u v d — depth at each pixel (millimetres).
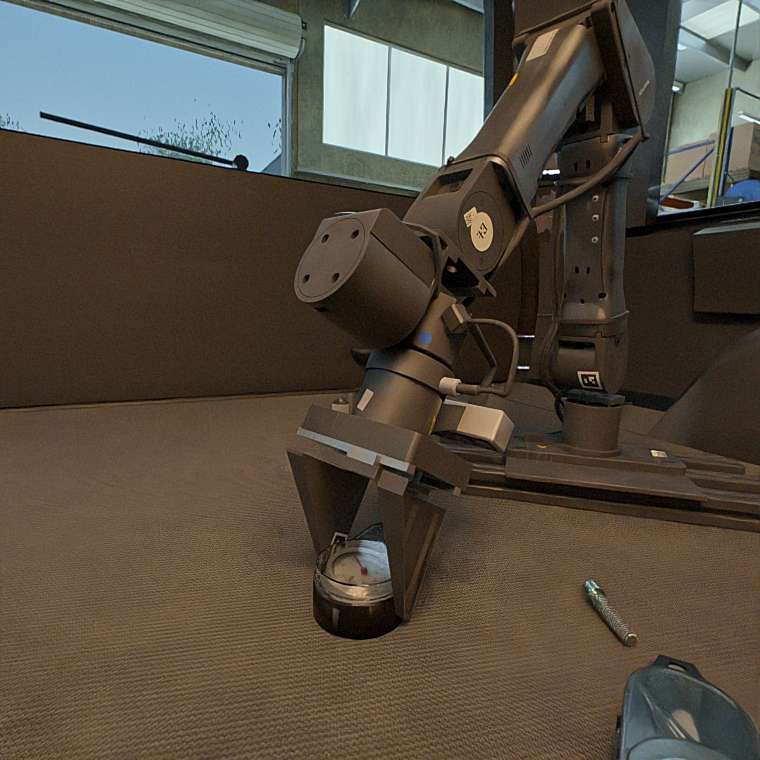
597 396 538
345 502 355
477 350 1294
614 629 306
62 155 784
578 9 392
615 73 409
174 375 958
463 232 323
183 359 960
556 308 511
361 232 266
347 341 1121
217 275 954
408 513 293
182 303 936
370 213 268
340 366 1126
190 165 875
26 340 827
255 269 985
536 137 358
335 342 1107
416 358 306
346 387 1144
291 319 1047
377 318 278
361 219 271
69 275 836
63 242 819
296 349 1068
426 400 308
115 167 823
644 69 432
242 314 996
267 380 1052
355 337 299
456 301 332
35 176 775
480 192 330
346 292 260
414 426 304
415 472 295
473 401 380
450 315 309
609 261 481
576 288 505
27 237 794
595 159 454
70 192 804
